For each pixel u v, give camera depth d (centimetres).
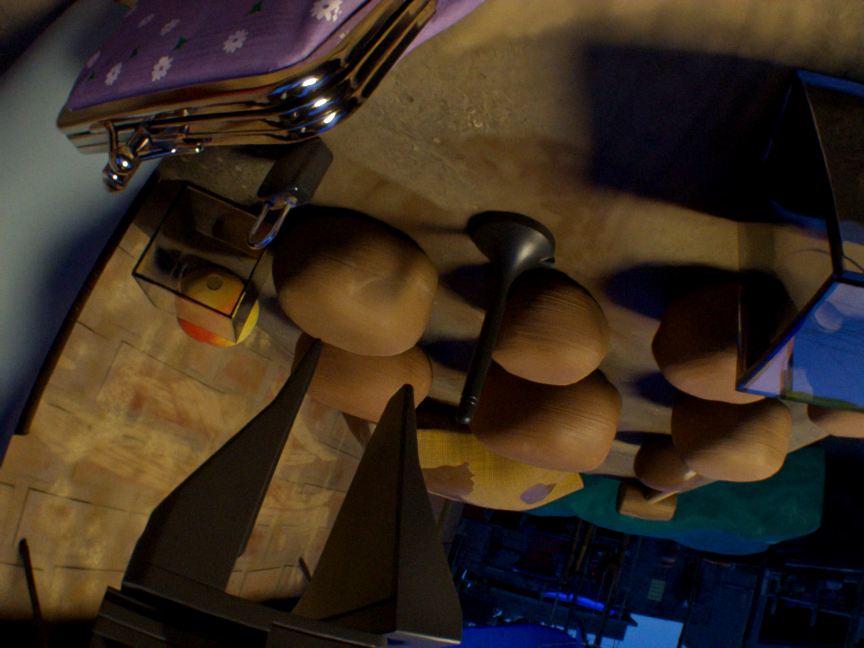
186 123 7.3
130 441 45.1
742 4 9.3
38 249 11.6
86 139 8.6
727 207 16.5
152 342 47.1
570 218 20.9
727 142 13.8
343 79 6.6
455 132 18.2
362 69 6.8
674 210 18.0
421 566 10.8
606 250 22.2
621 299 25.9
